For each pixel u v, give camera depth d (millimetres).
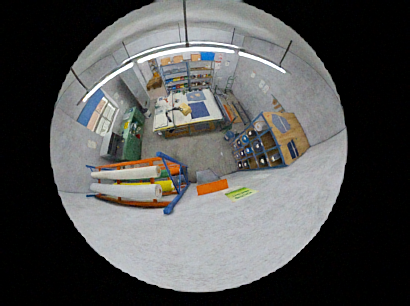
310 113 758
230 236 213
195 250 164
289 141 943
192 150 2776
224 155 2706
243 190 750
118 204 607
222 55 2294
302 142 938
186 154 2723
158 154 695
